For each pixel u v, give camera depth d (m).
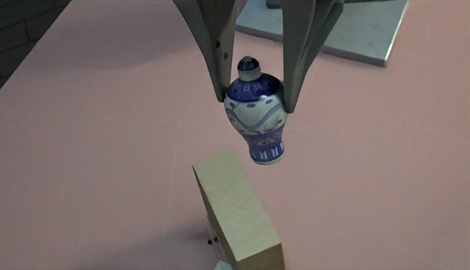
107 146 0.857
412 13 0.897
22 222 0.806
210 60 0.401
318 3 0.384
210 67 0.405
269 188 0.766
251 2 0.952
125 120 0.880
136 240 0.758
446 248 0.669
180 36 0.961
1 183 0.853
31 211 0.814
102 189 0.815
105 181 0.822
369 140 0.779
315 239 0.711
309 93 0.845
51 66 0.977
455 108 0.780
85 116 0.899
